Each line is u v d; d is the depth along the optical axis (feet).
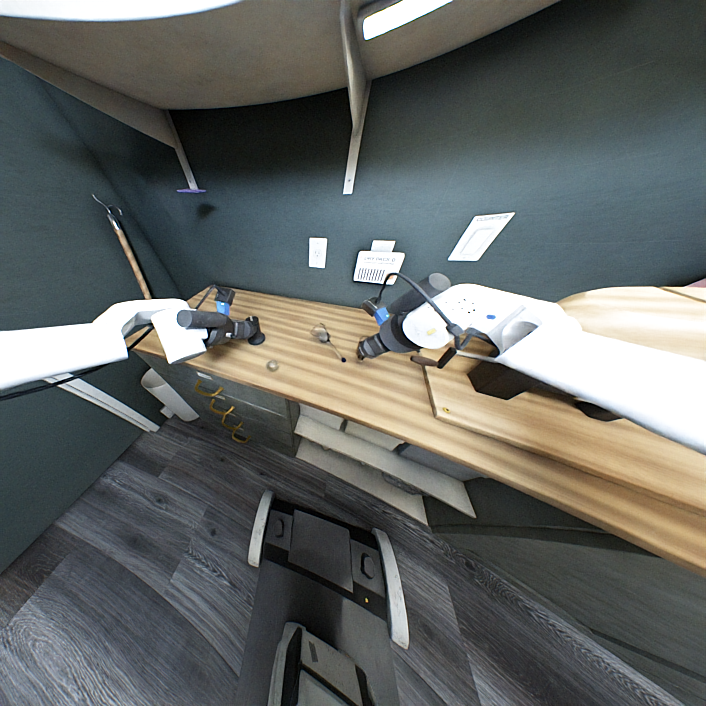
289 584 2.483
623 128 1.431
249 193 2.254
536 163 1.541
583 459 1.327
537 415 1.499
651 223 1.624
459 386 1.659
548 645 2.717
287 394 1.713
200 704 2.488
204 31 0.959
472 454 1.361
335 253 2.342
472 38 1.307
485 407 1.527
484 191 1.663
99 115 2.388
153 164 2.479
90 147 2.668
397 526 3.152
